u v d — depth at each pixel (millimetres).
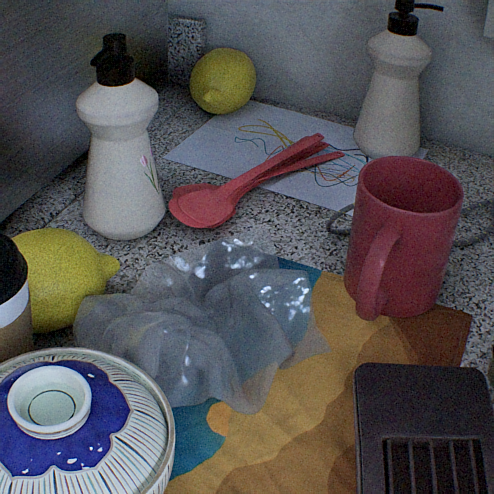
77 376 350
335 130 772
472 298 553
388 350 504
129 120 530
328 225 583
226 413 455
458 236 621
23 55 555
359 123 718
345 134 766
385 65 655
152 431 353
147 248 595
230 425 447
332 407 459
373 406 437
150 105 539
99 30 649
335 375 483
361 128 714
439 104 744
